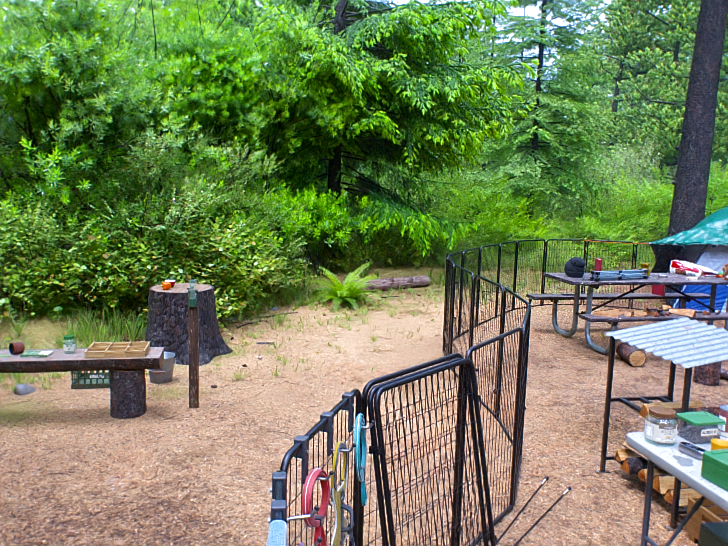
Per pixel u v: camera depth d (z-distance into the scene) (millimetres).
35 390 5122
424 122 11066
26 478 3622
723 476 2089
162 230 7670
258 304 8274
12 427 4350
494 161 21349
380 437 2246
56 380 5358
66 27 7347
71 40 7242
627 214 15154
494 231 13158
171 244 8110
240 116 9557
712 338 3484
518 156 14634
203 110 9077
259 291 8437
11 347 4535
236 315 8117
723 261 9103
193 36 8938
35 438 4178
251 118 9440
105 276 6954
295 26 9529
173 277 7626
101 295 7171
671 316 6651
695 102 13106
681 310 6724
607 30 24072
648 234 14432
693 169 13177
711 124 13090
